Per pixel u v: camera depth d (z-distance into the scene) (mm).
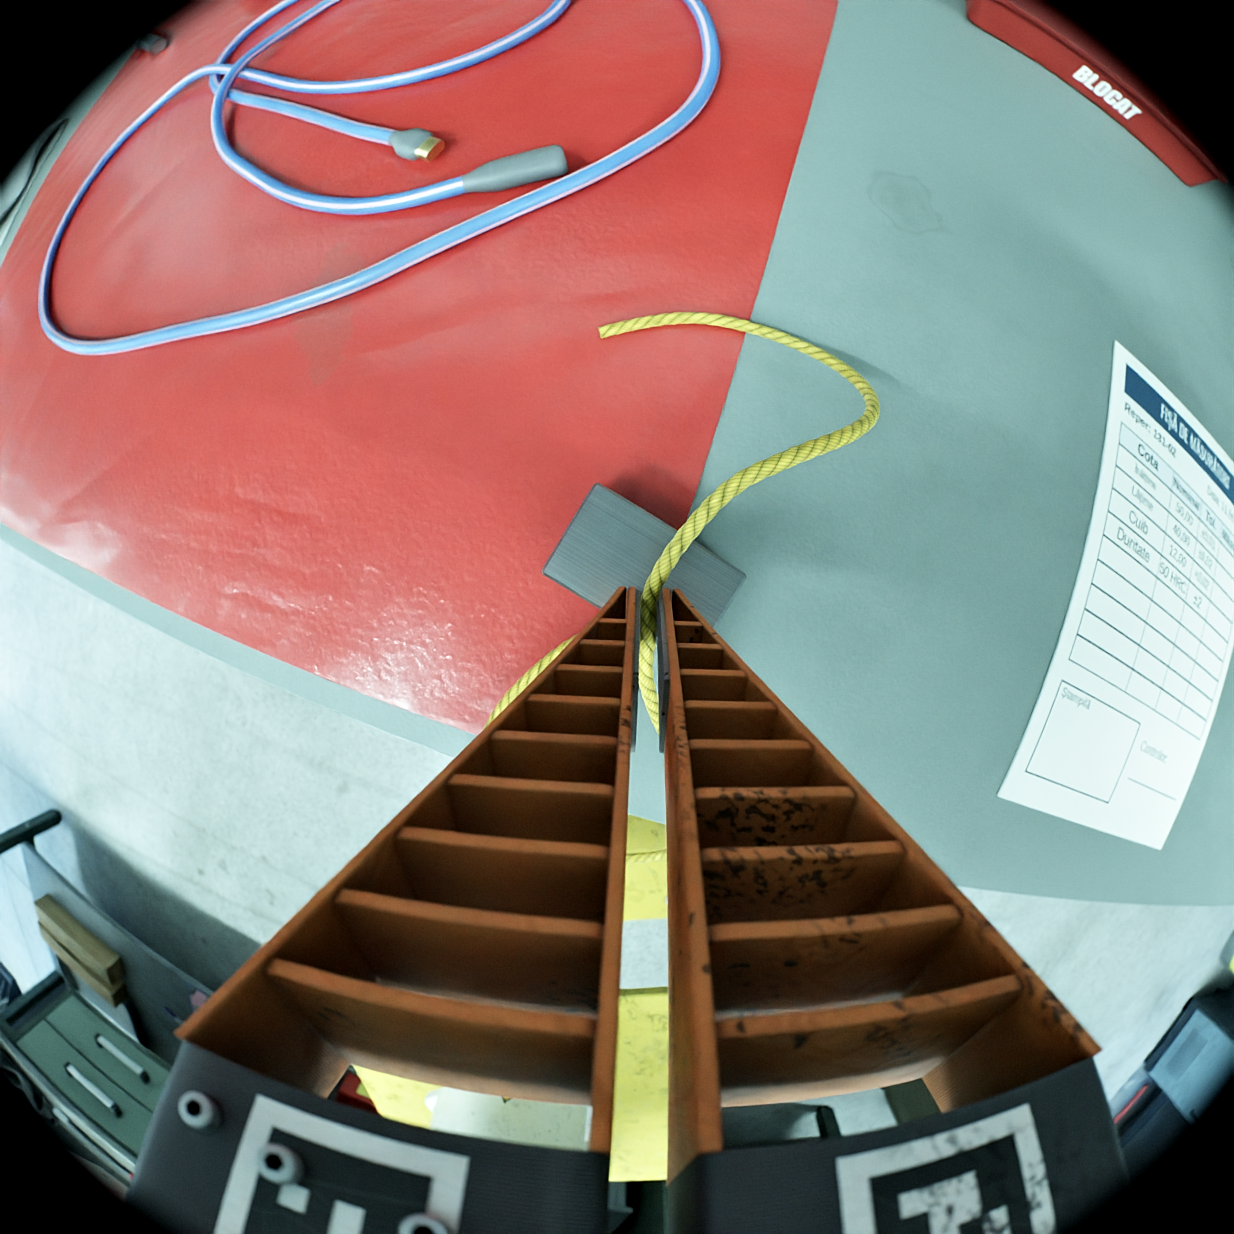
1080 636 175
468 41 153
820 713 183
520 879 61
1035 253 158
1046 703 178
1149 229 149
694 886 54
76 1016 609
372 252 168
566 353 171
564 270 168
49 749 1135
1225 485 162
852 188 160
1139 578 171
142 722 1101
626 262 167
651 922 1104
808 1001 55
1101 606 173
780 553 177
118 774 1124
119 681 1092
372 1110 987
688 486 175
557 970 52
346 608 182
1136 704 177
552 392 172
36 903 912
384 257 168
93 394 175
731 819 70
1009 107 146
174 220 165
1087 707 178
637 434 173
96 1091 462
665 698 99
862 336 168
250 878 1134
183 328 164
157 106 148
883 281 165
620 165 158
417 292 169
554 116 159
